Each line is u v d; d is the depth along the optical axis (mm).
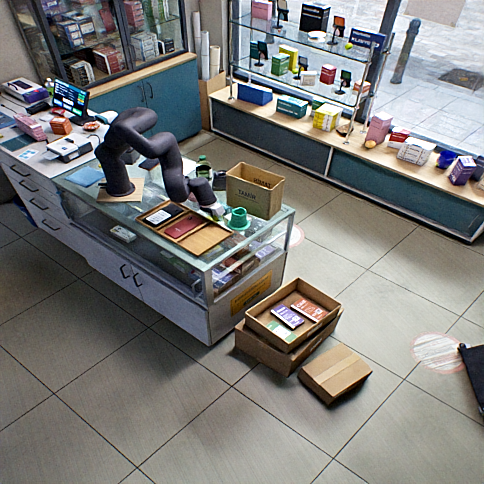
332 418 2332
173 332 2673
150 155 1697
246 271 2283
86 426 2294
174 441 2248
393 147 3214
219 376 2486
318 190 3560
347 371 2340
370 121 3393
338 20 2760
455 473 2157
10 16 2664
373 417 2338
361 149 3196
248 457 2199
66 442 2240
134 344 2617
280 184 1928
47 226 2820
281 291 2406
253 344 2402
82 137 2366
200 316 2238
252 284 2358
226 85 3989
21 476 2134
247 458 2196
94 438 2254
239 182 1946
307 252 3113
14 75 2902
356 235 3227
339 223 3309
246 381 2467
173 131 3744
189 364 2533
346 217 3353
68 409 2353
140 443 2240
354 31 2790
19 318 2730
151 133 3582
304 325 2382
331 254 3102
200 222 2031
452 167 2933
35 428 2286
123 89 3121
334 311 2309
